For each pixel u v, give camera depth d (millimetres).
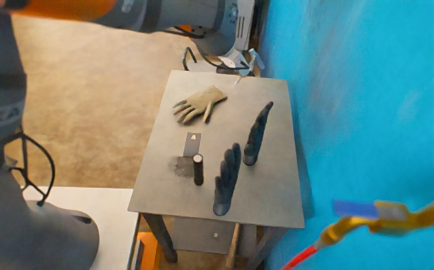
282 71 1352
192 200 716
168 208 699
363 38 543
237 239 1188
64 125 1892
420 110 366
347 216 315
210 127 883
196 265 1343
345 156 573
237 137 860
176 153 812
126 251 733
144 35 2676
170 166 781
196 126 883
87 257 690
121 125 1911
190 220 1255
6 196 433
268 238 855
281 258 1030
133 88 2166
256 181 760
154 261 1150
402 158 393
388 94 441
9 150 1742
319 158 726
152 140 840
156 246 1189
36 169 1659
